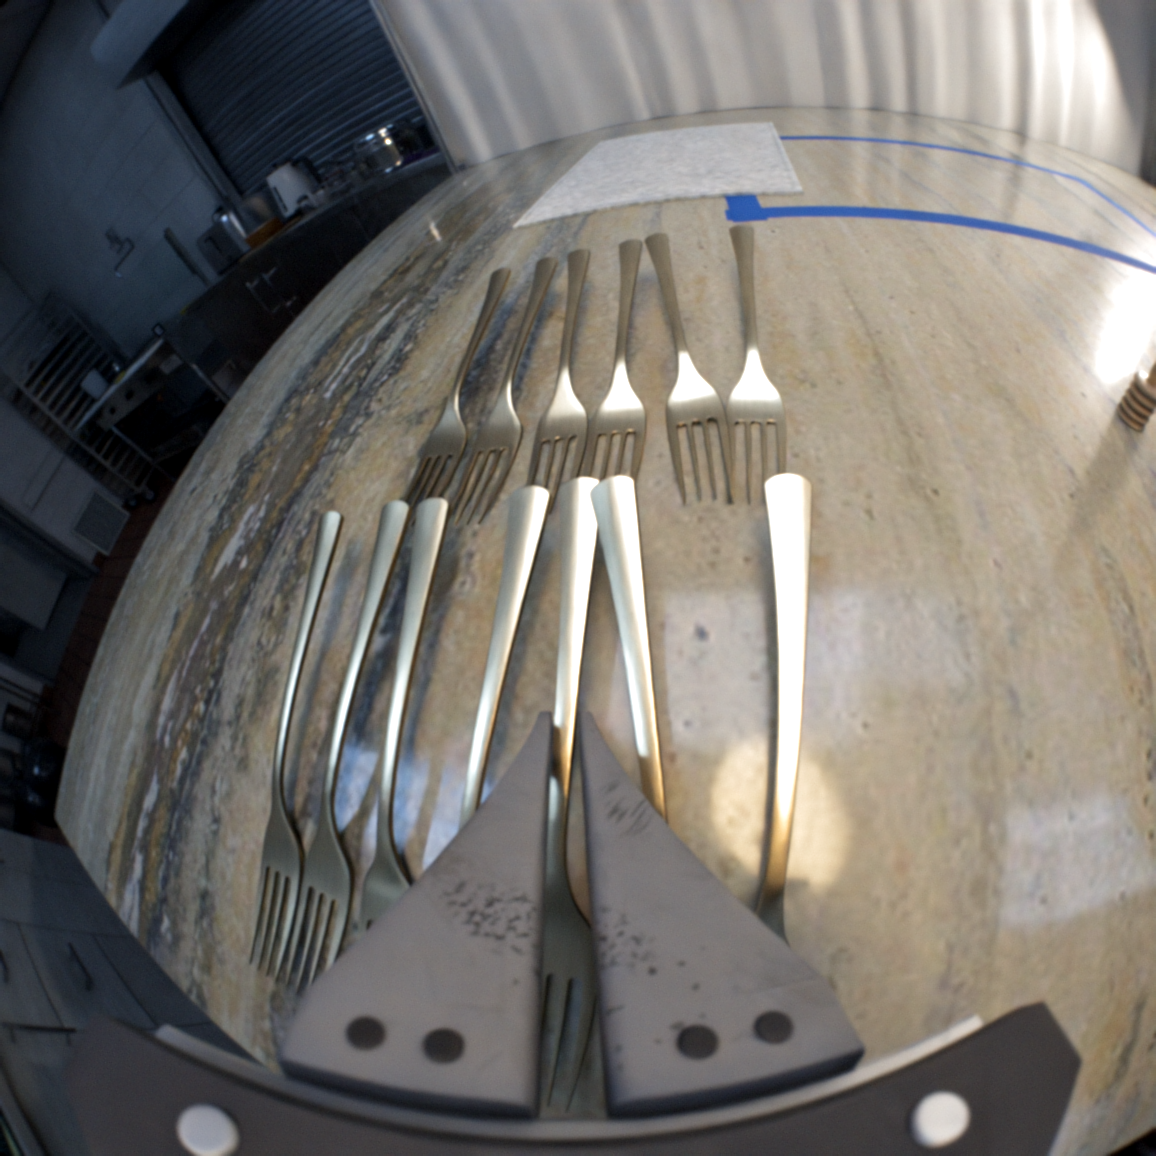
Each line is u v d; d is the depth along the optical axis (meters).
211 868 0.151
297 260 1.079
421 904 0.056
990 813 0.097
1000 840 0.092
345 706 0.154
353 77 0.889
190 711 0.201
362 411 0.287
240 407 0.392
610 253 0.310
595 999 0.102
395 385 0.290
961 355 0.178
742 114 0.570
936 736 0.113
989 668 0.116
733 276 0.253
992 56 0.302
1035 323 0.176
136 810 0.180
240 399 0.406
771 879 0.100
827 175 0.330
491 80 0.599
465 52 0.538
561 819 0.120
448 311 0.330
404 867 0.136
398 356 0.314
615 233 0.331
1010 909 0.080
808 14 0.390
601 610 0.165
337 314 0.431
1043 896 0.077
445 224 0.506
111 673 0.252
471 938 0.050
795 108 0.566
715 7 0.424
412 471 0.234
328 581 0.213
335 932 0.126
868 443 0.168
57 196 0.873
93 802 0.194
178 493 0.348
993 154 0.343
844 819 0.111
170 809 0.173
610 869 0.067
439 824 0.141
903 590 0.138
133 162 0.936
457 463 0.224
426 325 0.328
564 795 0.122
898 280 0.218
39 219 0.929
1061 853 0.081
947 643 0.125
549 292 0.298
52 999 0.248
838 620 0.140
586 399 0.224
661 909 0.057
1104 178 0.292
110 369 2.197
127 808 0.182
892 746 0.117
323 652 0.192
